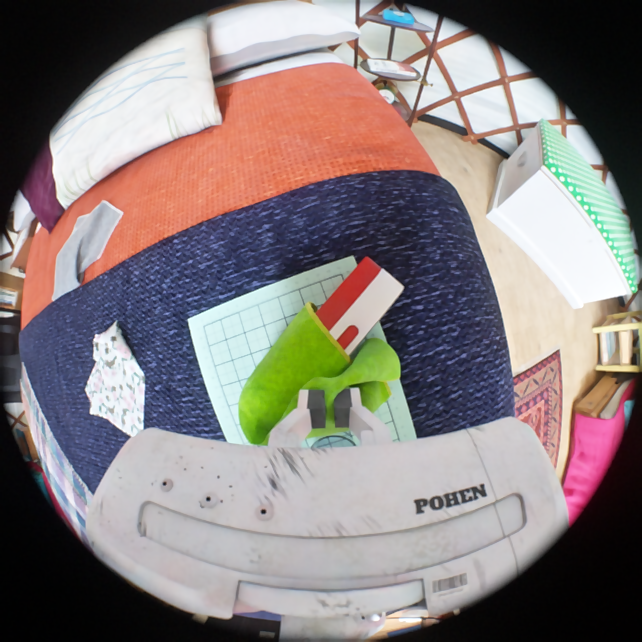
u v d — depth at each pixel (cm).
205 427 24.8
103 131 20.0
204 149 32.0
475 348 23.9
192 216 30.1
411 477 6.4
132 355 25.9
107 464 24.9
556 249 67.7
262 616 18.9
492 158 93.0
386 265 25.6
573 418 66.9
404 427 23.2
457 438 7.6
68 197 24.7
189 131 30.7
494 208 81.5
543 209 58.8
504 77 38.9
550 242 68.2
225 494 6.1
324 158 28.8
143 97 19.9
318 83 31.6
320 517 5.5
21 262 45.5
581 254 55.0
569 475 57.3
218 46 23.0
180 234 27.5
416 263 25.4
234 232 26.8
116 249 29.9
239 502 5.9
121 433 25.4
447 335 24.3
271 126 31.0
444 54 45.1
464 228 26.4
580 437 57.5
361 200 26.2
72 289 29.4
